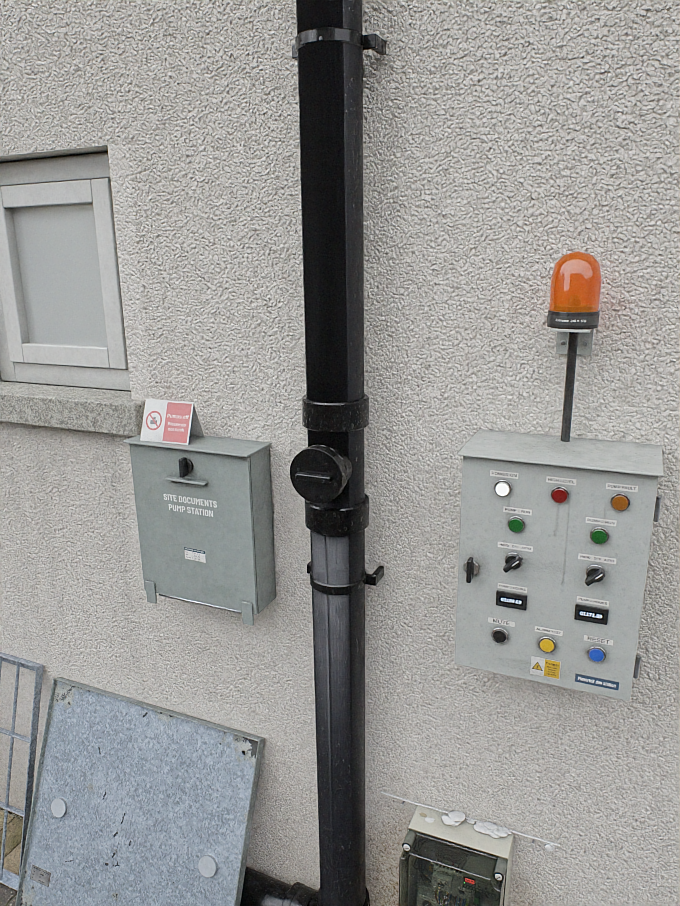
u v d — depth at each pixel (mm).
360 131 1169
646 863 1403
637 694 1313
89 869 1843
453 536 1383
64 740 1930
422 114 1193
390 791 1618
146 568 1596
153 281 1499
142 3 1341
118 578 1790
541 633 1182
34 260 1733
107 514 1742
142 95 1394
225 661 1716
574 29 1069
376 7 1172
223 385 1502
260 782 1782
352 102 1140
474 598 1215
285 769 1733
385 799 1631
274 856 1838
